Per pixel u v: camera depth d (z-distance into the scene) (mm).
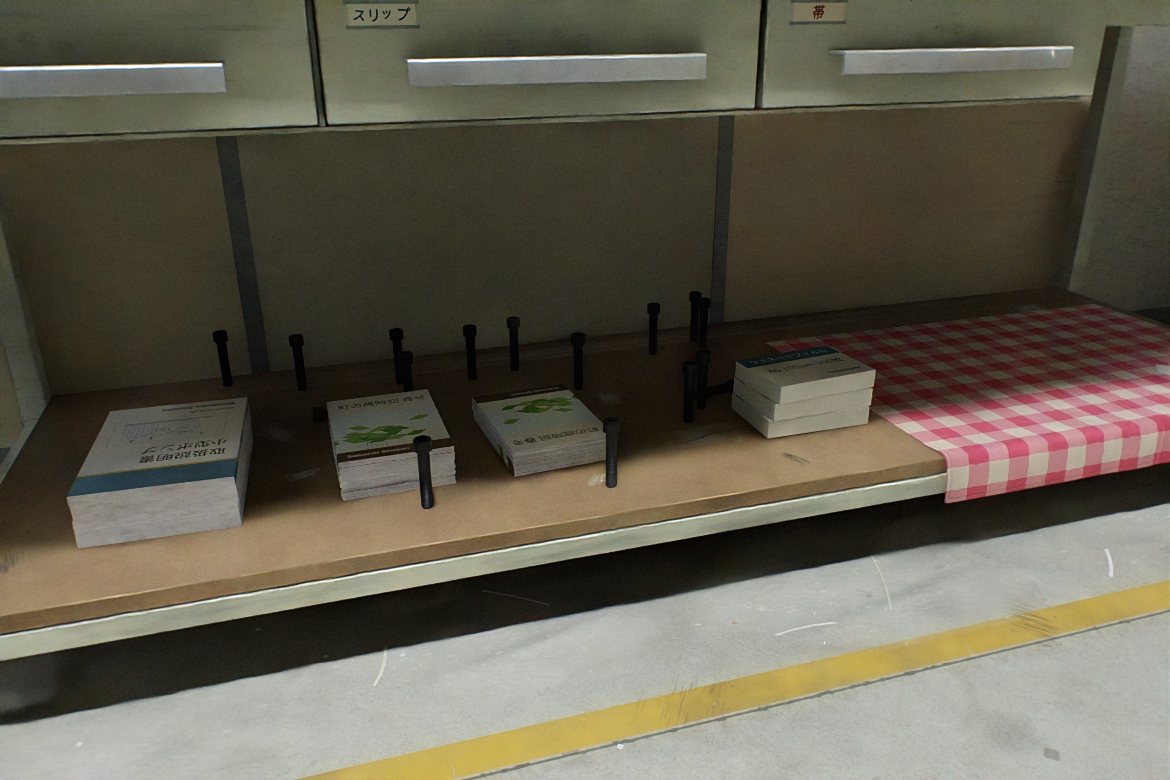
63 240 1473
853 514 1449
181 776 956
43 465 1274
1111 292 2193
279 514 1143
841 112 1807
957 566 1310
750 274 1877
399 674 1102
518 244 1705
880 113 1834
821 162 1834
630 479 1223
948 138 1903
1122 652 1131
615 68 897
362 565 1059
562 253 1737
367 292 1651
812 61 993
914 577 1285
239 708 1050
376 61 861
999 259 2056
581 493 1188
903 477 1264
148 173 1475
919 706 1045
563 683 1085
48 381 1542
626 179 1723
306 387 1524
